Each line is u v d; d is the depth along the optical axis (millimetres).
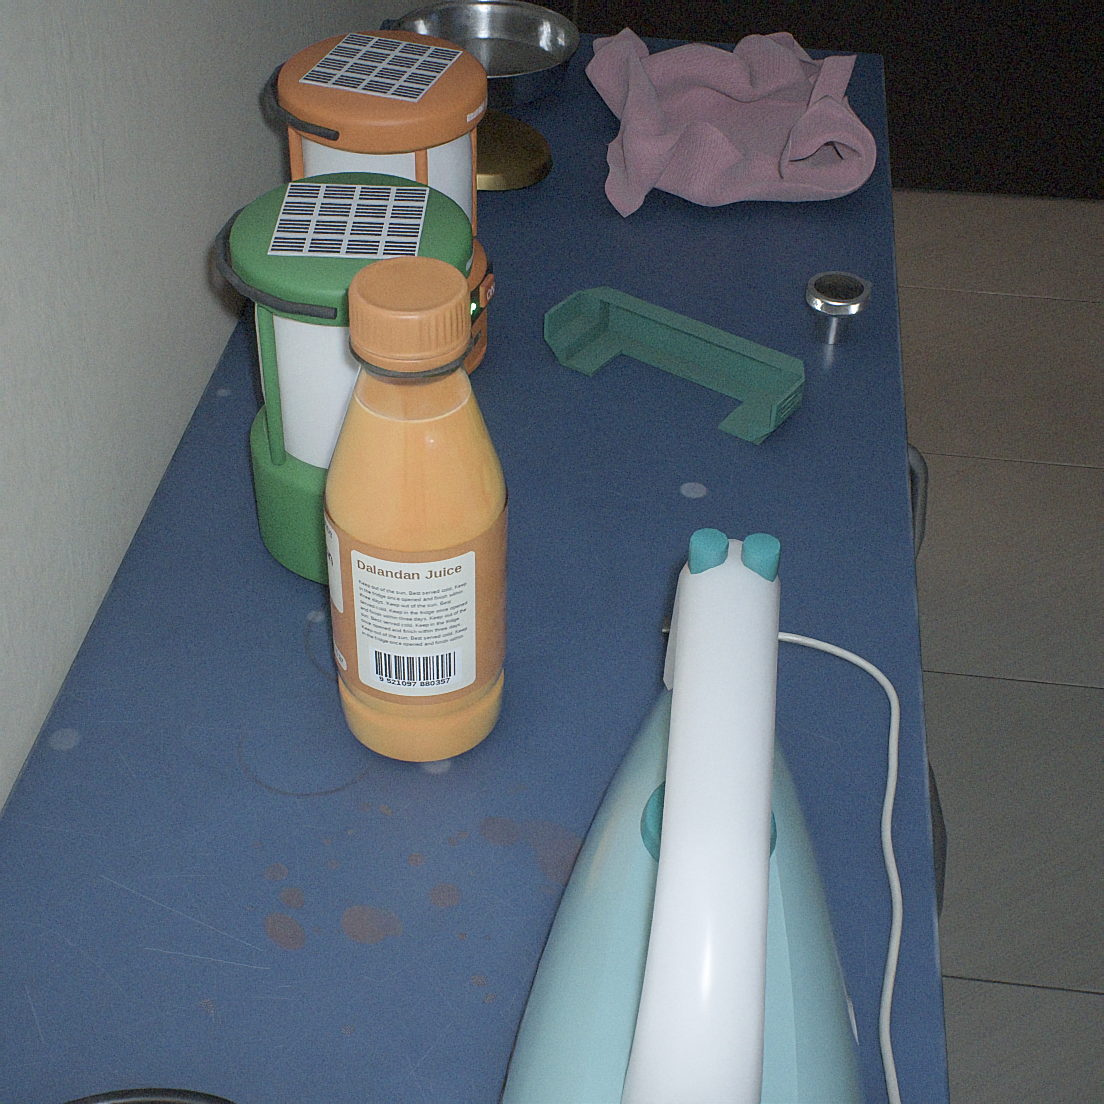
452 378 594
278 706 685
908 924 608
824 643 713
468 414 585
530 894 615
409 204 686
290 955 593
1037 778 1763
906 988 588
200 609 727
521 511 783
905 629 727
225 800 646
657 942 439
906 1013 580
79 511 707
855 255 964
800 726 682
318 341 667
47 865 621
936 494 2122
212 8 822
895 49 2569
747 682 494
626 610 732
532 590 741
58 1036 566
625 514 782
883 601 740
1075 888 1654
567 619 727
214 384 855
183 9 779
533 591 741
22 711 666
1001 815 1723
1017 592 1985
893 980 587
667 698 597
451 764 663
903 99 2617
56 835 632
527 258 954
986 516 2091
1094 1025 1536
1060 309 2458
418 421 573
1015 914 1629
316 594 736
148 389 781
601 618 728
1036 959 1589
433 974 588
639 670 704
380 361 561
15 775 665
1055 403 2278
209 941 597
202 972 587
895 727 678
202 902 610
